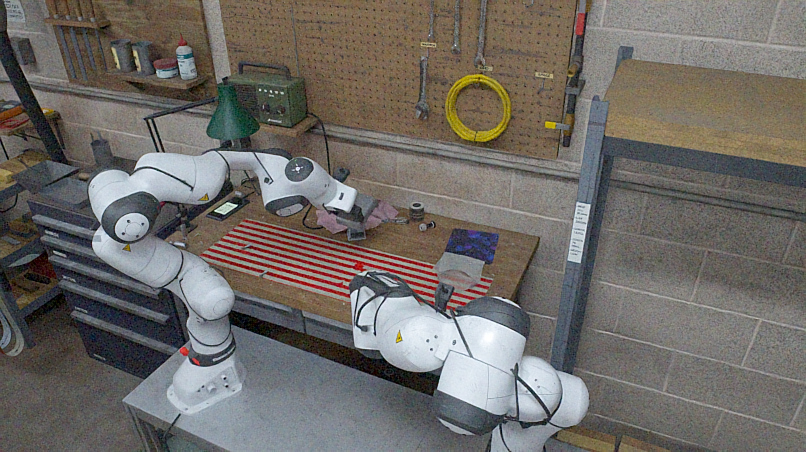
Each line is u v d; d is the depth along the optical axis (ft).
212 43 7.139
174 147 8.320
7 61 7.847
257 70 6.962
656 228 5.972
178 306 6.830
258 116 6.763
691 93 4.308
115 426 8.129
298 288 5.843
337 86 6.616
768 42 4.780
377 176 7.104
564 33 5.337
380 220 6.780
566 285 4.759
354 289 4.171
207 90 7.458
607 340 6.895
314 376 5.676
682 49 5.068
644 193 5.849
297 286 5.865
